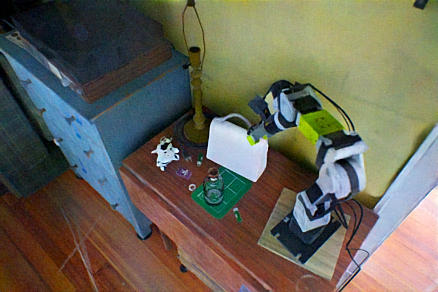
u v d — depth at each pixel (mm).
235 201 1060
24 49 1268
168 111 1331
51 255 1710
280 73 1066
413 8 704
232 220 1019
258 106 924
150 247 1734
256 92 1200
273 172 1135
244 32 1069
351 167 691
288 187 1096
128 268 1665
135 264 1677
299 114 772
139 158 1176
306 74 997
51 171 1943
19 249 1732
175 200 1065
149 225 1722
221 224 1011
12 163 1720
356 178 684
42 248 1734
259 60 1096
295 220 935
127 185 1233
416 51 749
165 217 1128
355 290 1595
